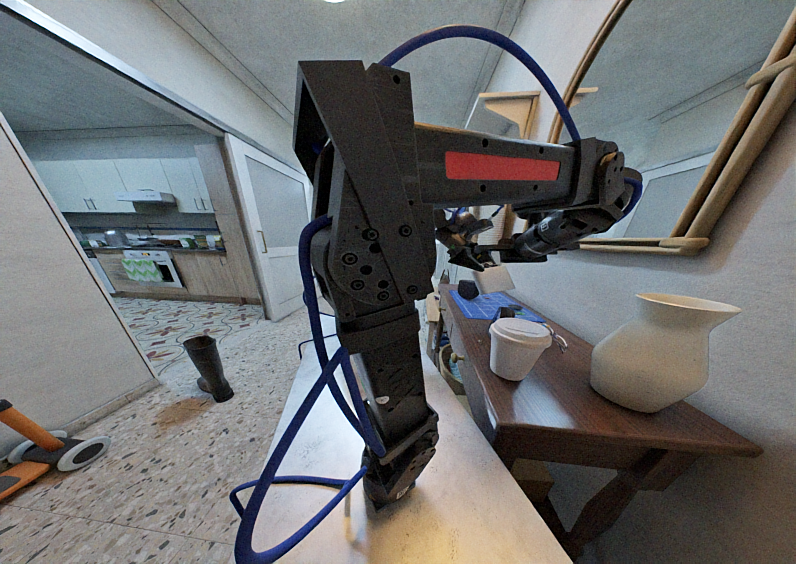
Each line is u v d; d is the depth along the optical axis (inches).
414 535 7.93
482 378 13.78
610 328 17.64
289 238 85.58
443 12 43.19
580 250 21.50
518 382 13.45
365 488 8.95
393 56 5.32
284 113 78.06
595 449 12.33
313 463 10.40
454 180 4.52
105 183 92.49
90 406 35.93
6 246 27.62
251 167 64.27
